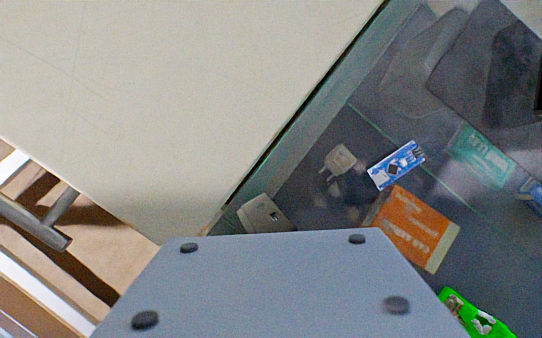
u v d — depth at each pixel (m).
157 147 0.247
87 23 0.238
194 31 0.251
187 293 0.095
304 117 0.276
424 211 0.640
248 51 0.259
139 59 0.244
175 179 0.250
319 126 0.278
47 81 0.233
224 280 0.102
